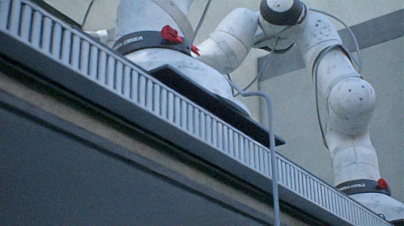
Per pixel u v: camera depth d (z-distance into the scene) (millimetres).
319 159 3982
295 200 1011
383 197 1582
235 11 1853
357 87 1641
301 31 1818
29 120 683
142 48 999
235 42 1803
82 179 967
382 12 7634
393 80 3896
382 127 3831
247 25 1828
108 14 3222
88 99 720
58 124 690
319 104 4113
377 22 4090
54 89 685
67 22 3002
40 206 1071
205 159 859
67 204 1065
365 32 4112
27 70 657
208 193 889
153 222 1160
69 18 2980
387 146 3774
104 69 690
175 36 1000
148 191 1019
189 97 892
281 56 4398
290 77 4301
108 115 742
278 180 953
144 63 973
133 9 1044
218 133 848
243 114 955
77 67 656
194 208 1096
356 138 1734
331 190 1096
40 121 694
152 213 1115
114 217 1130
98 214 1114
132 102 714
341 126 1703
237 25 1819
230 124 965
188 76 924
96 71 684
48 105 668
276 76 4368
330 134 1755
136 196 1038
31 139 839
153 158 789
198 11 3985
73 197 1036
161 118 750
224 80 977
